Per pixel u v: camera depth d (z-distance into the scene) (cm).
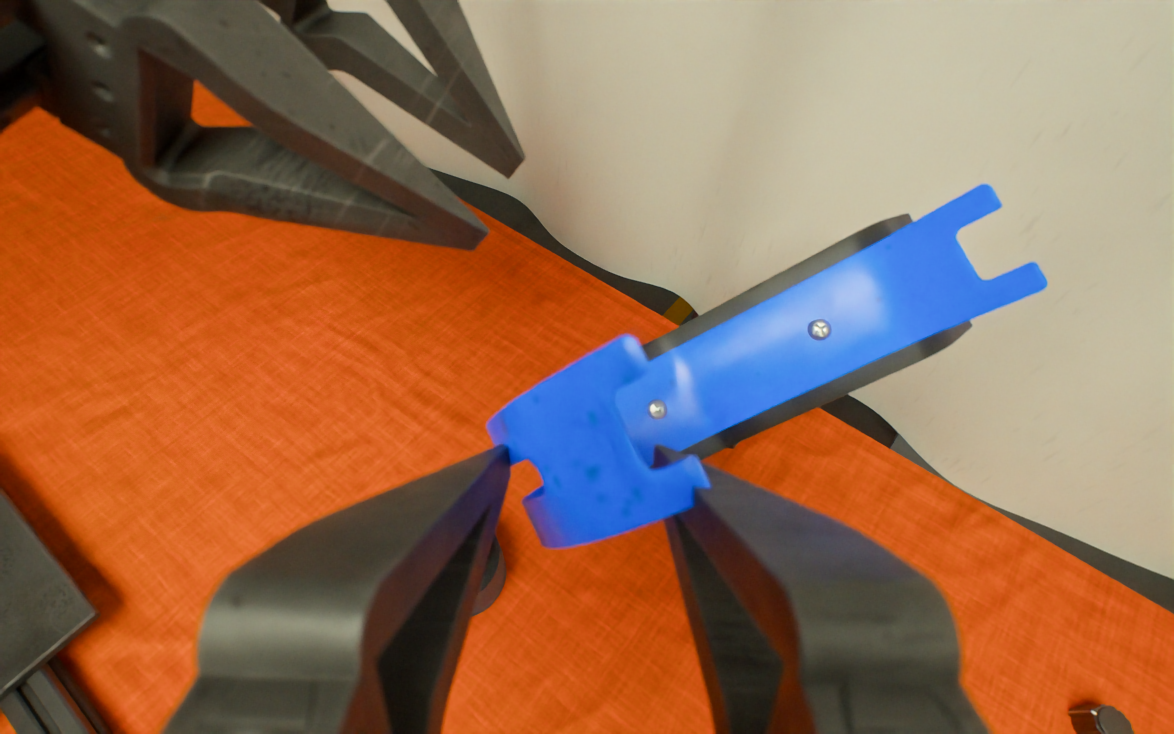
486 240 47.3
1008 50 21.9
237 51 10.5
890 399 37.4
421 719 9.4
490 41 39.7
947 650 6.7
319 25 16.7
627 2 29.7
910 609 6.9
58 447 36.2
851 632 6.7
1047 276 26.1
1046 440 30.1
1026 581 32.9
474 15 38.8
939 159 25.9
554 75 36.0
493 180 50.2
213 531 33.5
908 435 37.5
